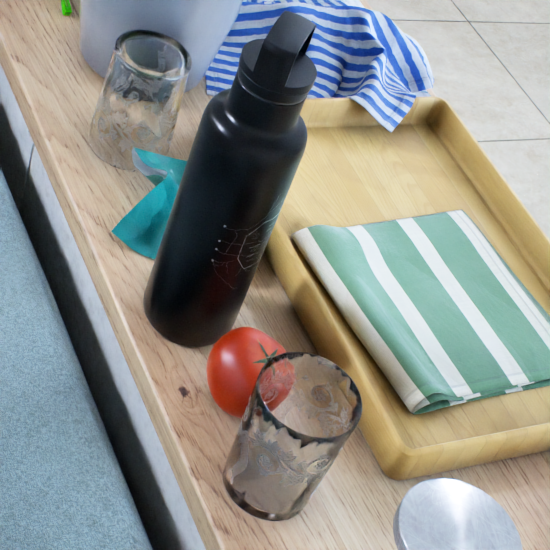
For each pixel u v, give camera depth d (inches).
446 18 122.99
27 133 42.84
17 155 44.29
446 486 30.95
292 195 42.82
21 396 33.40
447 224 44.10
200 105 45.33
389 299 40.24
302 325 38.79
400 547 29.46
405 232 43.07
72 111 42.75
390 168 45.78
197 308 35.31
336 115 46.38
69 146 41.39
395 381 37.38
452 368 38.83
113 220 39.49
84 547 30.70
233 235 33.40
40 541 30.43
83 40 44.41
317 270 40.04
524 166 108.34
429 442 36.54
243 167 31.80
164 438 34.62
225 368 33.93
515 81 118.41
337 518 33.82
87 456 32.70
